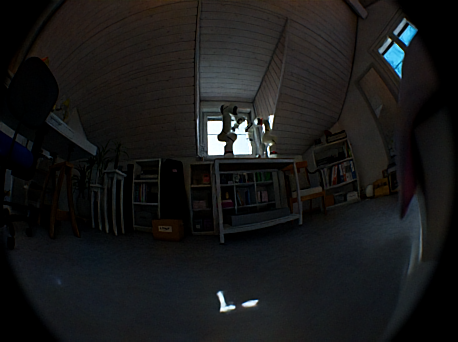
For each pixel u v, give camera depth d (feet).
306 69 4.330
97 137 5.073
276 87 5.381
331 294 0.534
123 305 0.523
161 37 2.988
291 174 6.865
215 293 1.167
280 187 5.920
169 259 2.298
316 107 5.779
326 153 6.672
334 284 0.648
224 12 2.738
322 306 0.455
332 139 5.752
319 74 4.399
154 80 4.231
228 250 3.069
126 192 5.235
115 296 0.591
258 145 7.820
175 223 4.216
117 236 3.191
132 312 0.489
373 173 3.657
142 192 5.556
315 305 0.518
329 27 2.244
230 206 5.786
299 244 2.423
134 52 3.056
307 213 6.911
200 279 1.553
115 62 2.981
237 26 3.442
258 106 7.914
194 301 0.967
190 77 4.505
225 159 4.439
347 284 0.508
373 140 3.510
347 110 5.220
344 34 2.135
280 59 4.389
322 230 2.768
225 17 2.987
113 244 2.300
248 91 7.684
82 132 4.291
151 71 3.919
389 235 0.548
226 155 4.853
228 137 5.253
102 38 1.792
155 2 1.658
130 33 2.336
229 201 5.868
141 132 5.721
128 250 2.257
